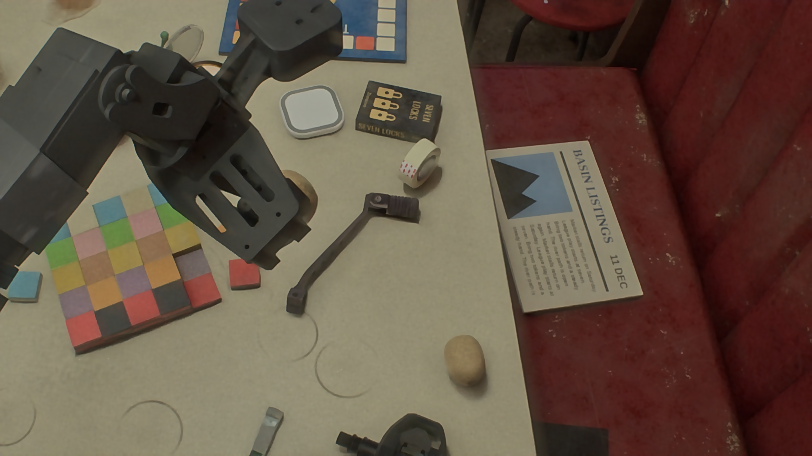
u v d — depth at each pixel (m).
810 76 0.993
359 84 1.058
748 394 1.177
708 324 1.255
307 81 1.055
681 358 1.218
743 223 1.183
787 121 1.060
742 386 1.192
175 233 0.904
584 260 1.282
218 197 0.466
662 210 1.358
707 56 1.263
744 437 1.190
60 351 0.839
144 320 0.846
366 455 0.790
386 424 0.827
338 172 0.984
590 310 1.251
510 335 0.888
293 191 0.500
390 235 0.943
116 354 0.843
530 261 1.274
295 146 0.999
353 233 0.941
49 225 0.372
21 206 0.353
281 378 0.844
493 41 2.156
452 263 0.930
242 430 0.812
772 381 1.114
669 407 1.175
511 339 0.886
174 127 0.413
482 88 1.468
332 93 1.034
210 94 0.428
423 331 0.884
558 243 1.295
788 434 1.060
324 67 1.069
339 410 0.831
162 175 0.483
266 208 0.455
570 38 2.173
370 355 0.865
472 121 1.039
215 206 0.465
